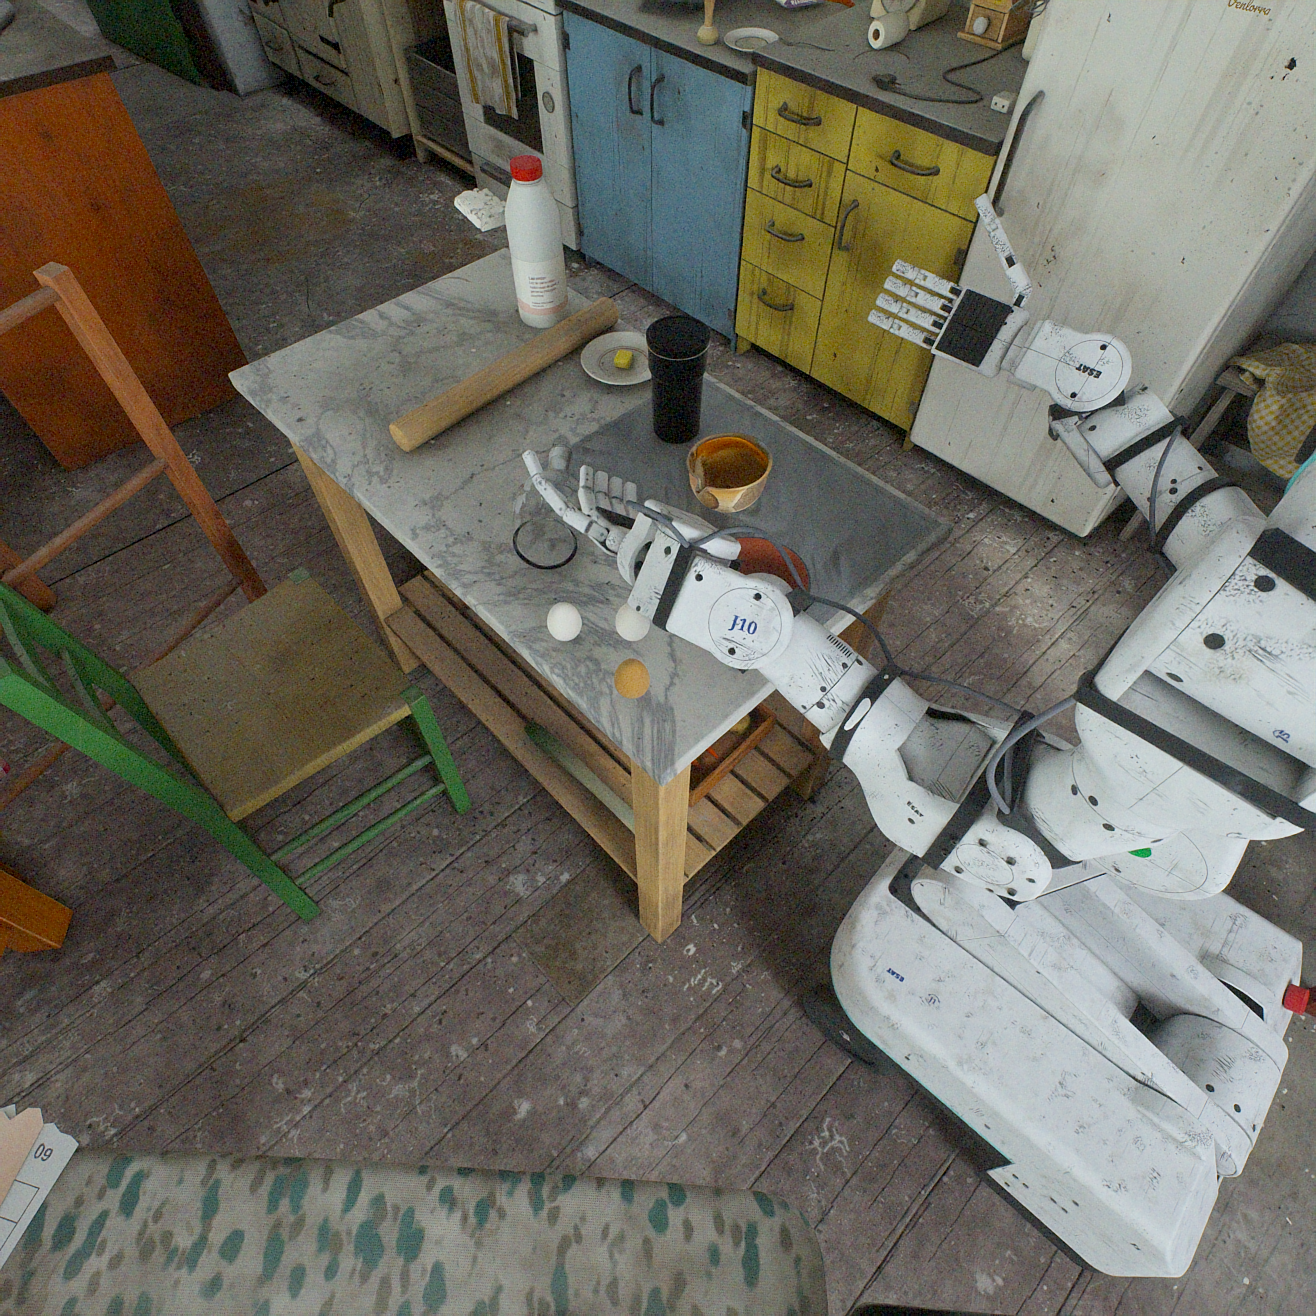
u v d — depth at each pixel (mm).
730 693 1008
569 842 1768
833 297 2340
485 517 1187
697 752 977
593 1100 1485
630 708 996
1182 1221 1078
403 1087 1499
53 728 1011
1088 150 1645
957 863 708
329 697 1458
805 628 737
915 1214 1389
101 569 2229
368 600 1815
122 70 4081
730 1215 671
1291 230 1604
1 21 2017
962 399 2164
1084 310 1817
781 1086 1497
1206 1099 1141
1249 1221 1388
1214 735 525
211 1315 640
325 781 1857
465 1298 643
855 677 732
